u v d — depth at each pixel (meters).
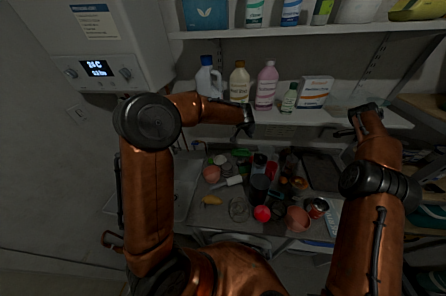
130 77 0.538
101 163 0.858
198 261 0.356
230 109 0.356
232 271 0.397
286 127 0.951
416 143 0.753
